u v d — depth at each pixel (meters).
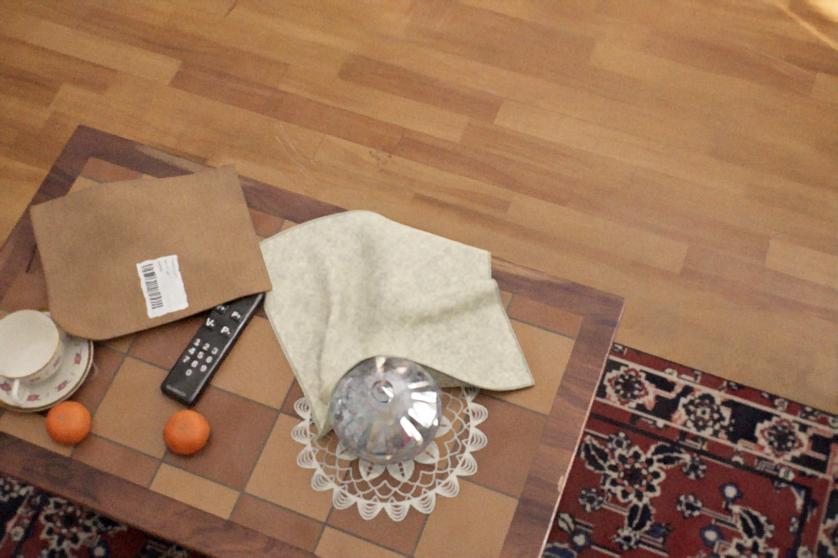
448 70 2.117
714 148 2.006
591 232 1.938
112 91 2.135
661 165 1.995
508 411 1.264
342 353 1.302
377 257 1.339
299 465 1.245
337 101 2.097
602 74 2.095
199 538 1.215
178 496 1.237
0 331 1.285
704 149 2.006
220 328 1.310
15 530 1.737
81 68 2.165
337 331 1.305
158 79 2.143
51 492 1.251
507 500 1.216
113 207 1.372
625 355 1.821
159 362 1.314
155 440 1.269
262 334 1.325
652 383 1.796
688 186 1.971
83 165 1.452
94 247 1.358
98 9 2.233
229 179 1.426
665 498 1.708
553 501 1.214
